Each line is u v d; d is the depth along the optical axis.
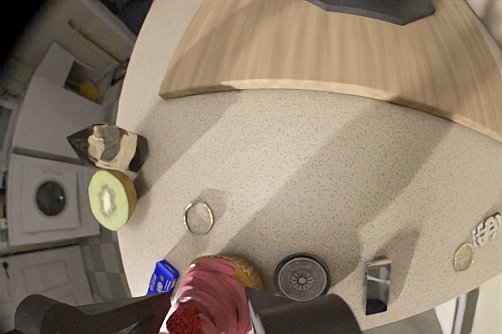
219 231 0.139
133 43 1.083
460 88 0.107
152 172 0.147
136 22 1.253
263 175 0.136
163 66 0.148
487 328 0.211
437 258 0.123
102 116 1.181
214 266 0.104
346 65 0.117
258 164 0.137
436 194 0.123
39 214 0.565
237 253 0.138
